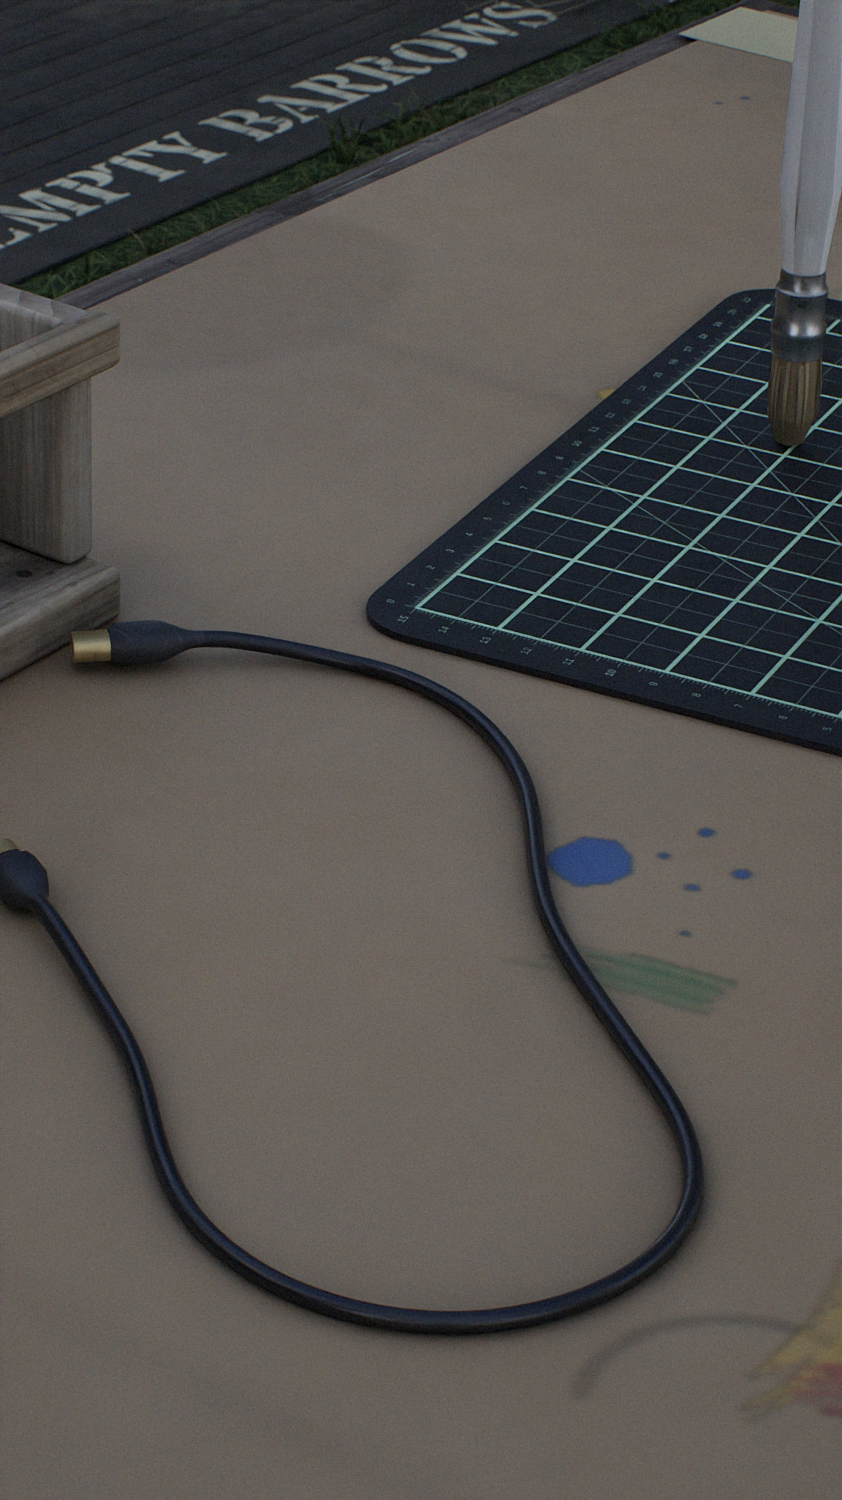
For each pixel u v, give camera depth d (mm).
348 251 1302
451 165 1383
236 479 1131
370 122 3608
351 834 946
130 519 1103
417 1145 826
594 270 1295
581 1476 729
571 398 1196
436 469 1143
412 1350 762
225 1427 738
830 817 963
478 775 975
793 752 993
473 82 3780
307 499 1121
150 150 3565
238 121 3648
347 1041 862
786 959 901
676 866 938
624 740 995
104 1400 743
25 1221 795
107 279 1276
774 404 1153
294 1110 836
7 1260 783
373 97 3727
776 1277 788
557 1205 808
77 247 3334
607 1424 743
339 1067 852
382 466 1144
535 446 1161
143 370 1202
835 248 1324
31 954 890
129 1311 769
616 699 1016
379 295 1267
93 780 965
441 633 1041
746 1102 846
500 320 1251
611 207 1351
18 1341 759
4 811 949
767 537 1104
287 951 895
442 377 1206
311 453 1150
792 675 1027
